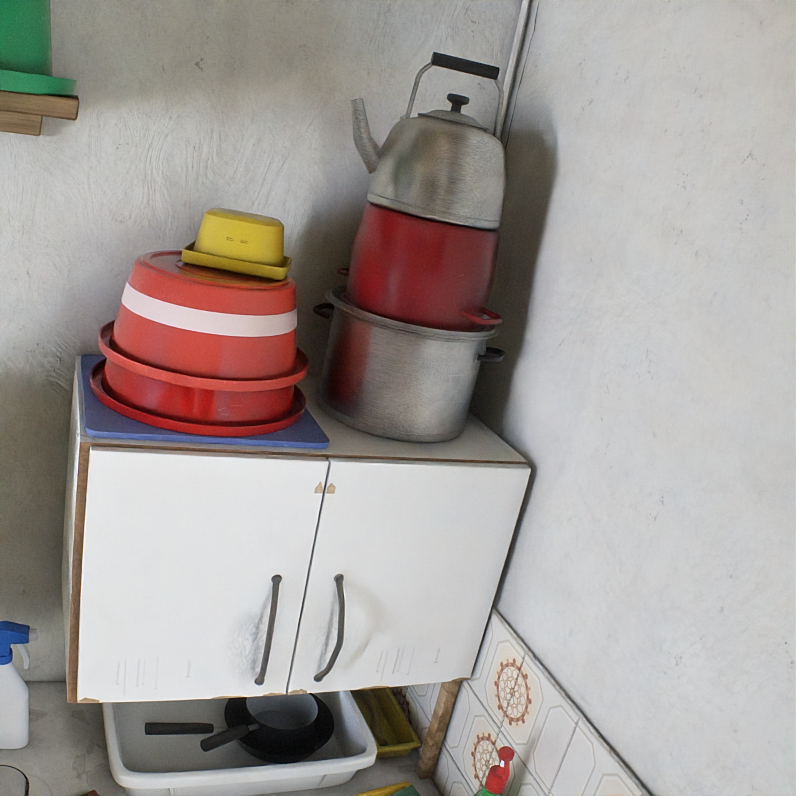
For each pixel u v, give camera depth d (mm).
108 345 1104
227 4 1163
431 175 1108
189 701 1491
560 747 1108
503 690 1255
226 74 1202
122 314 1083
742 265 889
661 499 989
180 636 1101
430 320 1162
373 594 1198
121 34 1123
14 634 1204
